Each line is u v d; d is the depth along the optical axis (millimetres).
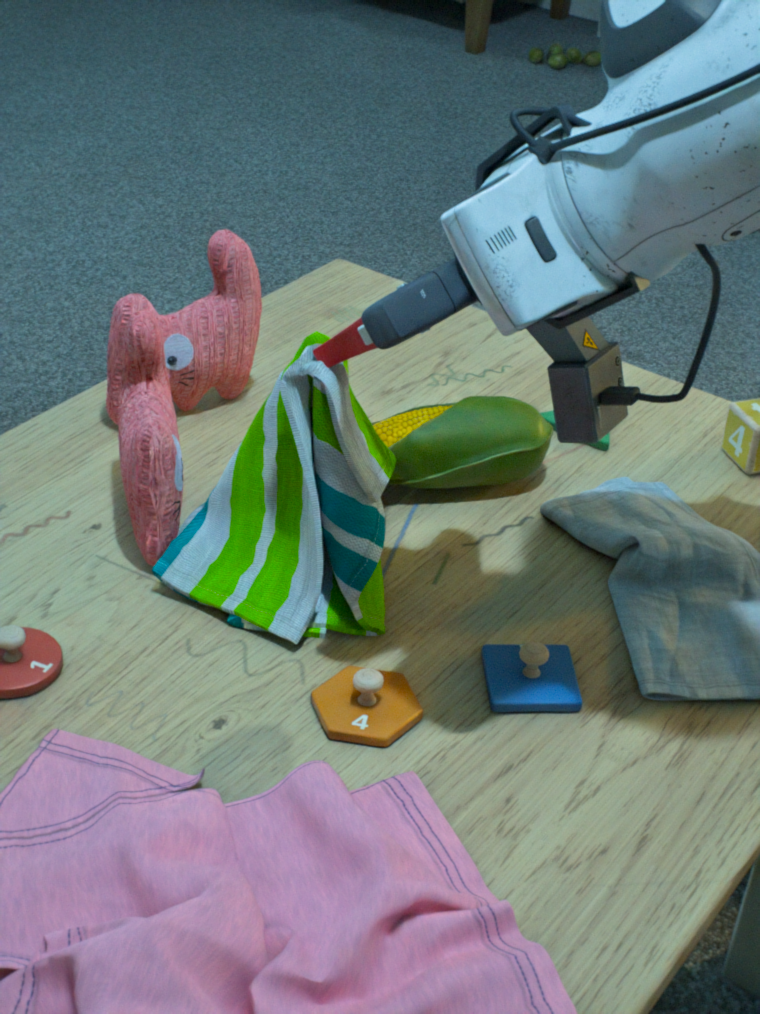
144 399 946
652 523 977
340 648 885
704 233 669
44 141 2924
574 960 704
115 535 968
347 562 879
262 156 2914
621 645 901
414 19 3730
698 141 638
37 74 3250
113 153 2889
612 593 939
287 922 707
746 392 2231
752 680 869
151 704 837
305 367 840
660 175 653
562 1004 659
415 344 1205
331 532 881
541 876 746
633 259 689
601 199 675
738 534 1005
